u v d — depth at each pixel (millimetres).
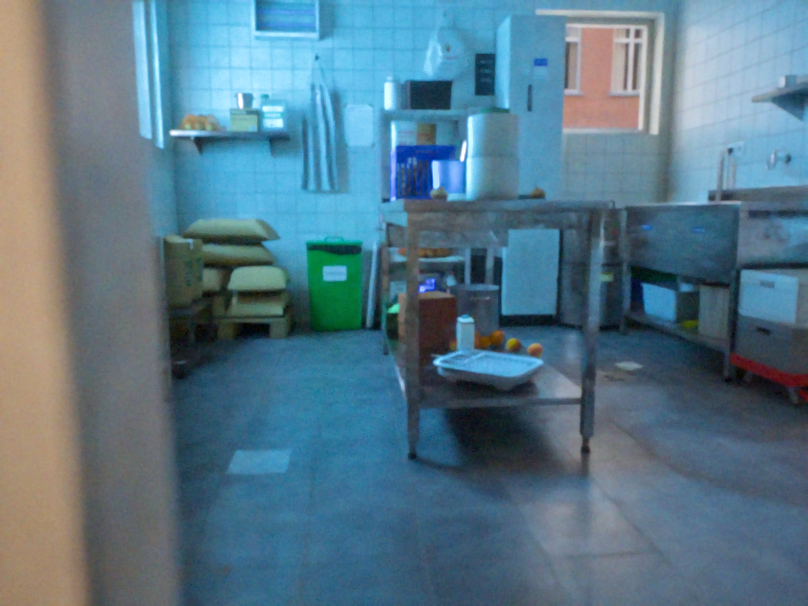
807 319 2735
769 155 3821
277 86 4700
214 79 4656
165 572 498
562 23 4401
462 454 2280
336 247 4527
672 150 4958
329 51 4693
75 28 348
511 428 2550
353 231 4905
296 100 4726
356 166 4834
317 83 4720
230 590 1467
